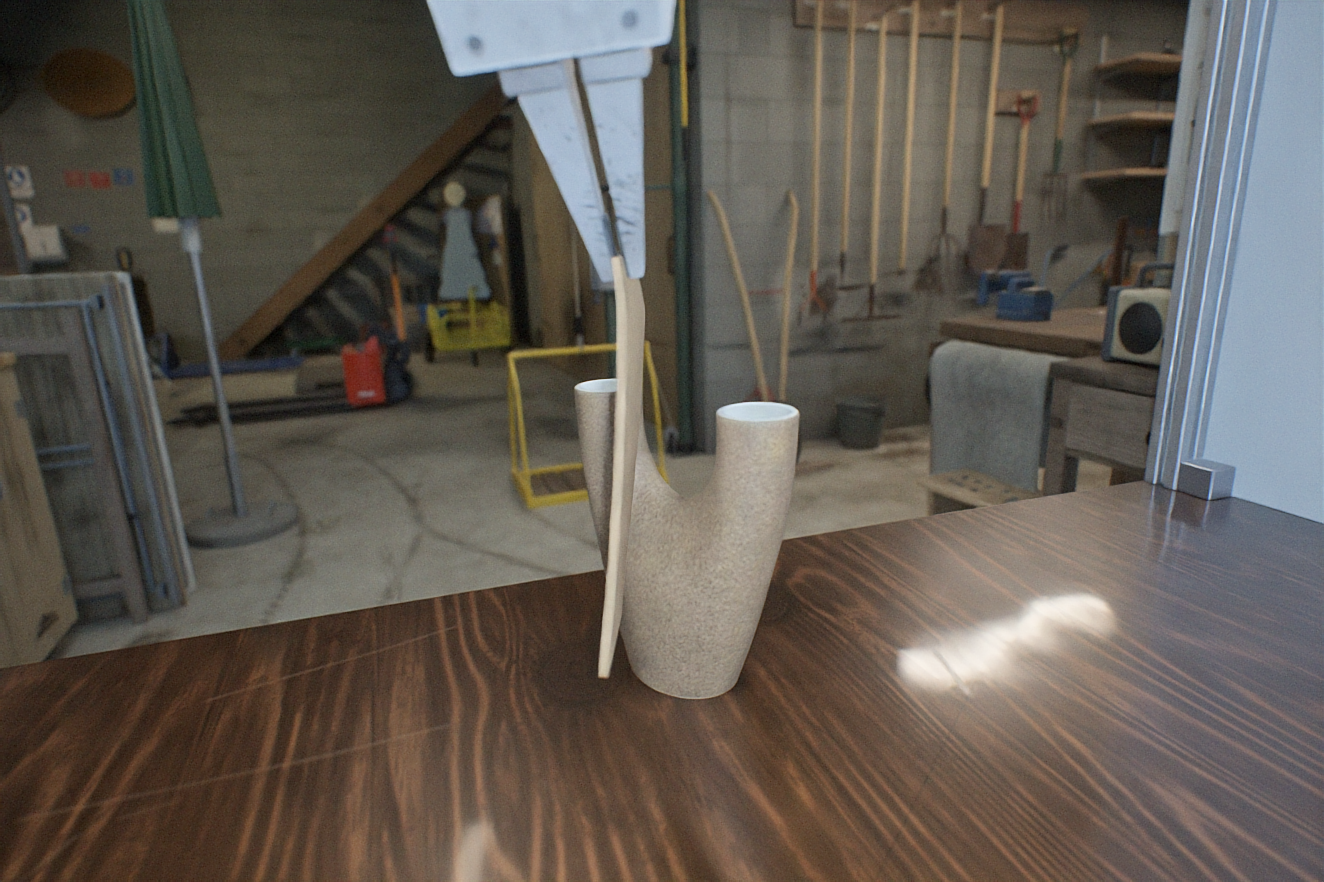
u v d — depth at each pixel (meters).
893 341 4.273
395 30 8.284
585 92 5.020
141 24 2.636
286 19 7.913
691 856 0.379
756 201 3.784
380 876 0.373
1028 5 4.038
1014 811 0.401
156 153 2.710
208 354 2.975
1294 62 0.744
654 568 0.493
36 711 0.520
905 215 3.968
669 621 0.488
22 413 2.074
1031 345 1.931
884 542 0.755
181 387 6.648
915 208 4.119
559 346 6.746
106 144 7.629
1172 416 0.875
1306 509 0.778
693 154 3.723
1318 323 0.749
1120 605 0.614
